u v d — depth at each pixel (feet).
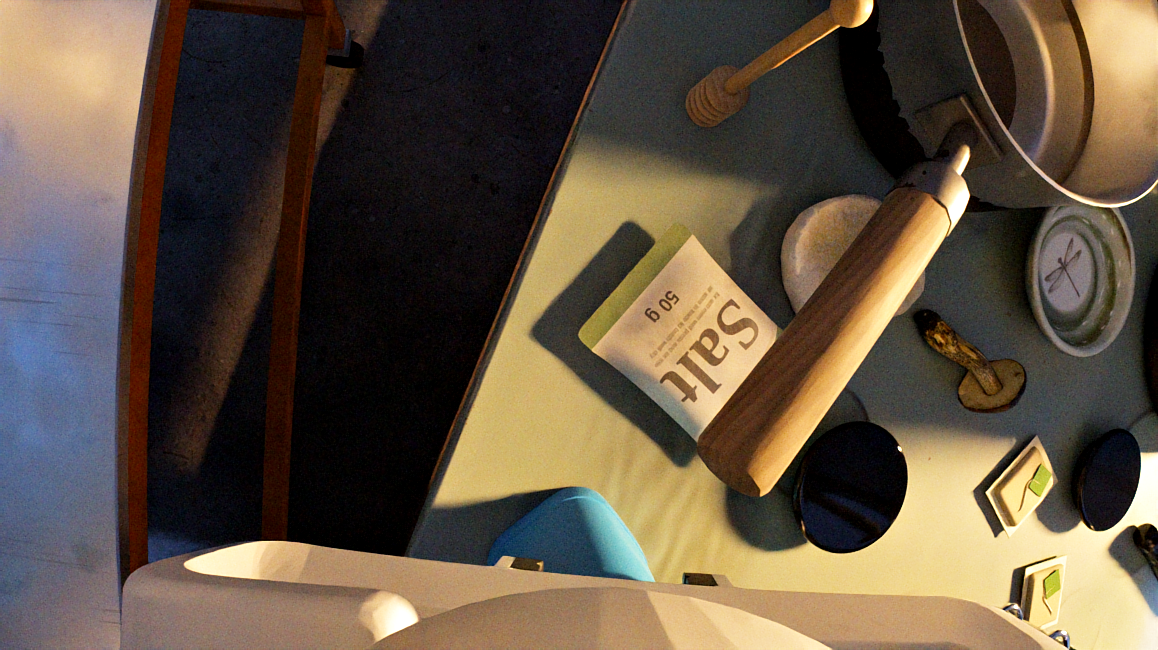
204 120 2.872
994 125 0.664
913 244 0.578
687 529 0.900
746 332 0.843
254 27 2.889
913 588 1.007
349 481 3.155
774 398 0.511
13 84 0.992
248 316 2.989
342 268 3.075
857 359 0.542
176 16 1.141
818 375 0.520
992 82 0.958
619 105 0.833
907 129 0.797
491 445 0.827
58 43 1.008
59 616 1.076
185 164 2.867
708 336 0.826
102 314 1.070
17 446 1.043
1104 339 0.984
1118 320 0.992
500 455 0.830
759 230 0.892
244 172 2.936
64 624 1.079
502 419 0.828
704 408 0.838
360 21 3.003
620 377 0.861
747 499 0.919
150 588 0.289
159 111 1.142
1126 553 1.151
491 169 3.205
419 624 0.177
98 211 1.055
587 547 0.698
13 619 1.048
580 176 0.828
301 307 3.044
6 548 1.043
